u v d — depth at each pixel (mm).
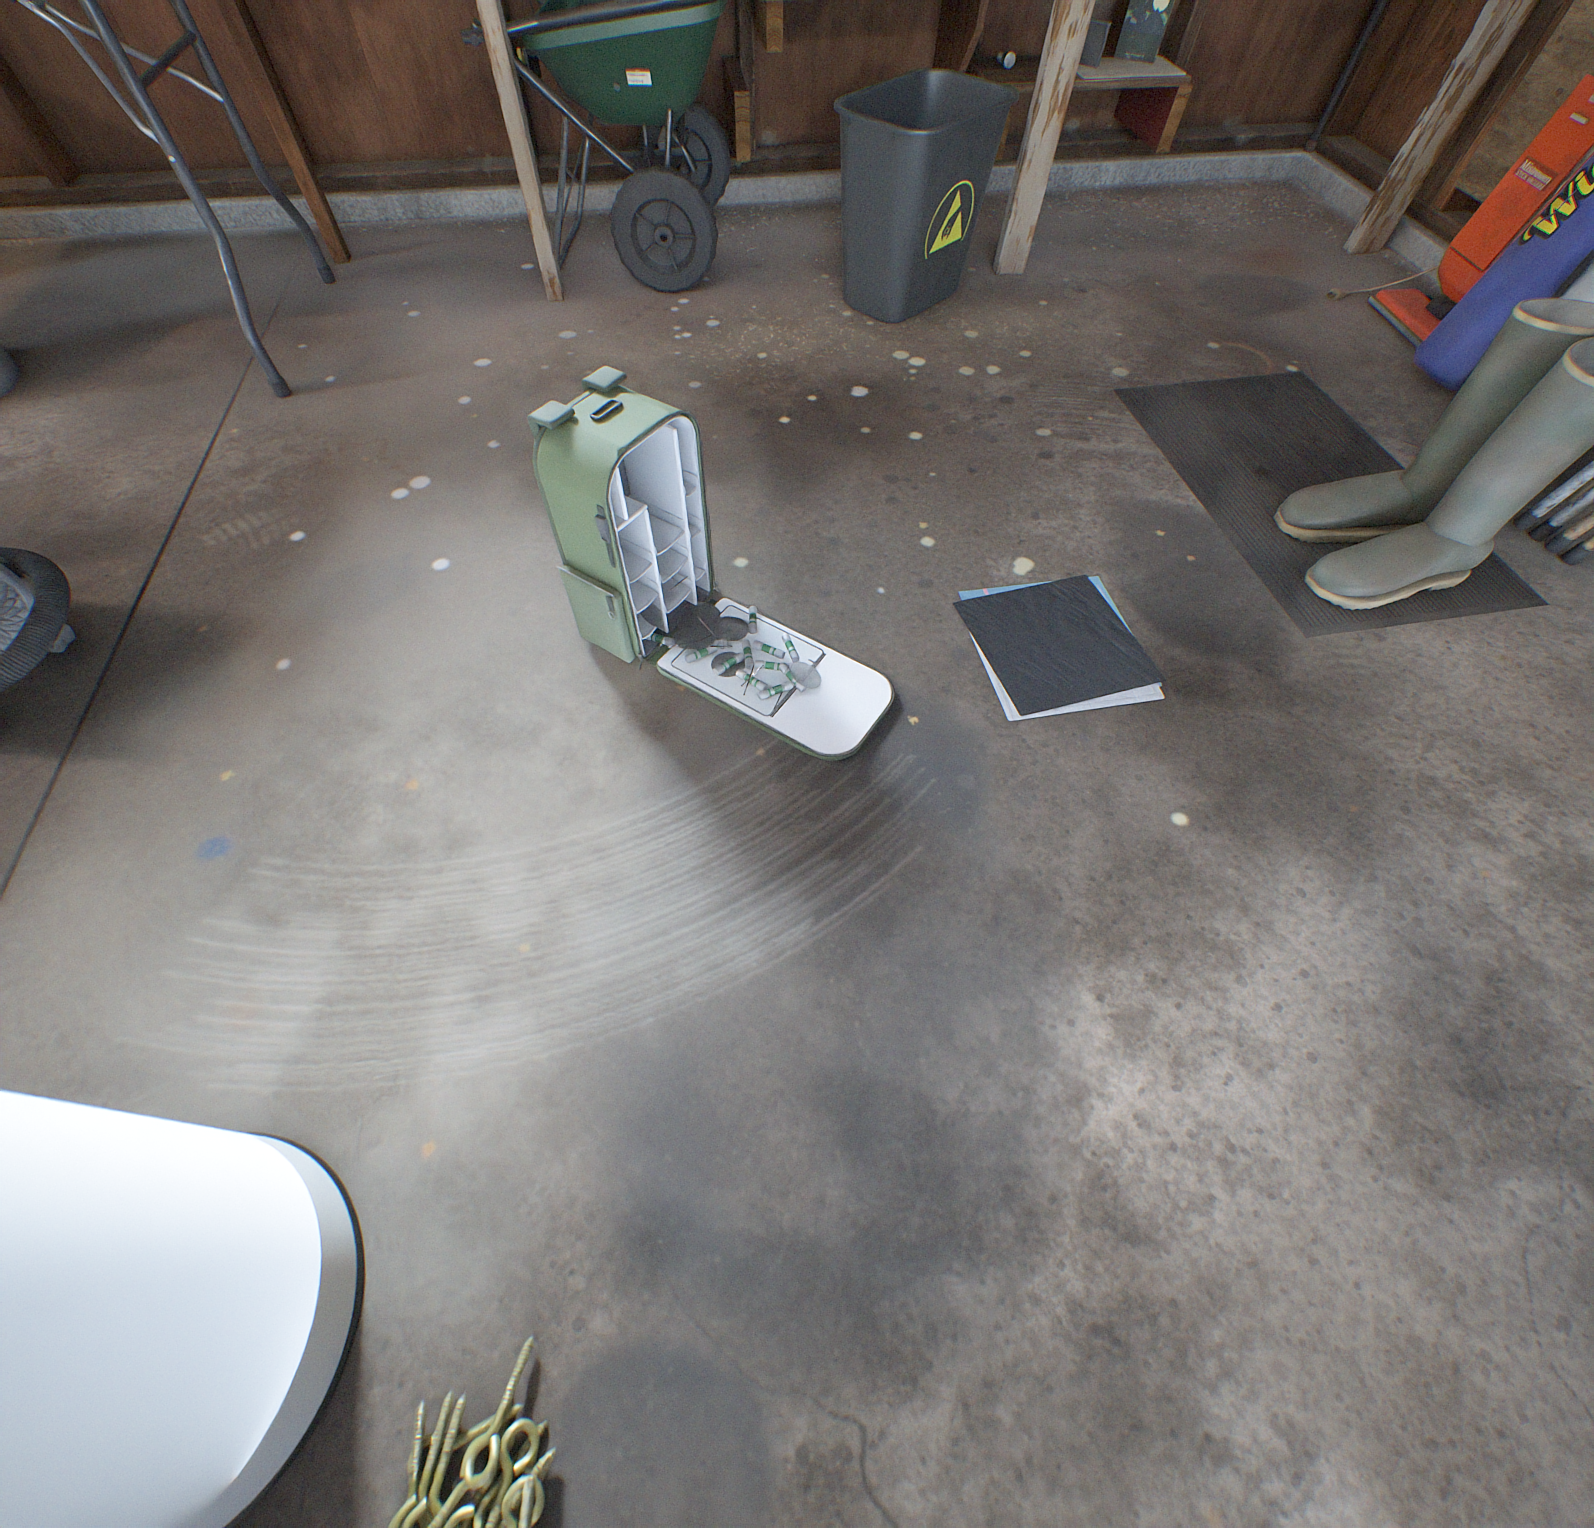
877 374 1614
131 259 1889
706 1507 626
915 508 1362
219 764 1038
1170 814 1005
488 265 1885
